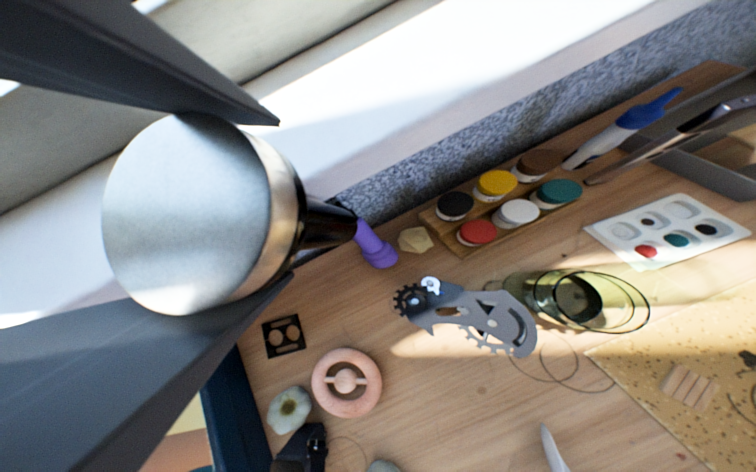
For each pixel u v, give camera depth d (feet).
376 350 0.863
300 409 0.770
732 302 0.678
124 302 0.165
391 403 0.785
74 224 0.425
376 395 0.748
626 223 0.807
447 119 0.349
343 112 0.370
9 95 0.349
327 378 0.818
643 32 0.376
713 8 0.709
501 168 1.046
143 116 0.452
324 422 0.809
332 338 0.919
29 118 0.382
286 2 0.394
